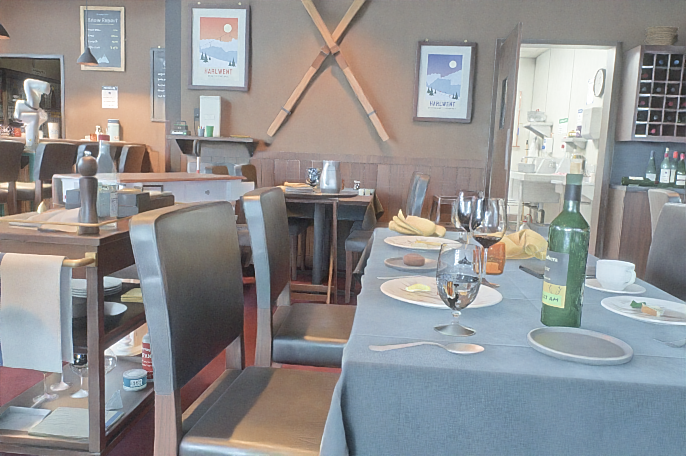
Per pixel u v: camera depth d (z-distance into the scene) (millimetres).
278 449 1157
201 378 2677
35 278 1565
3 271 1568
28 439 1757
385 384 880
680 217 2132
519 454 870
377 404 886
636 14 4796
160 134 6961
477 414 869
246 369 1564
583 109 6870
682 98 4640
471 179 5103
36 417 1931
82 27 6863
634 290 1424
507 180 4260
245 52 5128
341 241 5290
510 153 4233
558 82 8010
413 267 1599
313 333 1883
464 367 885
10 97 8526
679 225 2123
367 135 5142
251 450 1162
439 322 1120
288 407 1343
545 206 8330
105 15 6829
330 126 5163
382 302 1252
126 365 2419
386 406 884
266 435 1197
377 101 5095
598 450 854
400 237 2111
